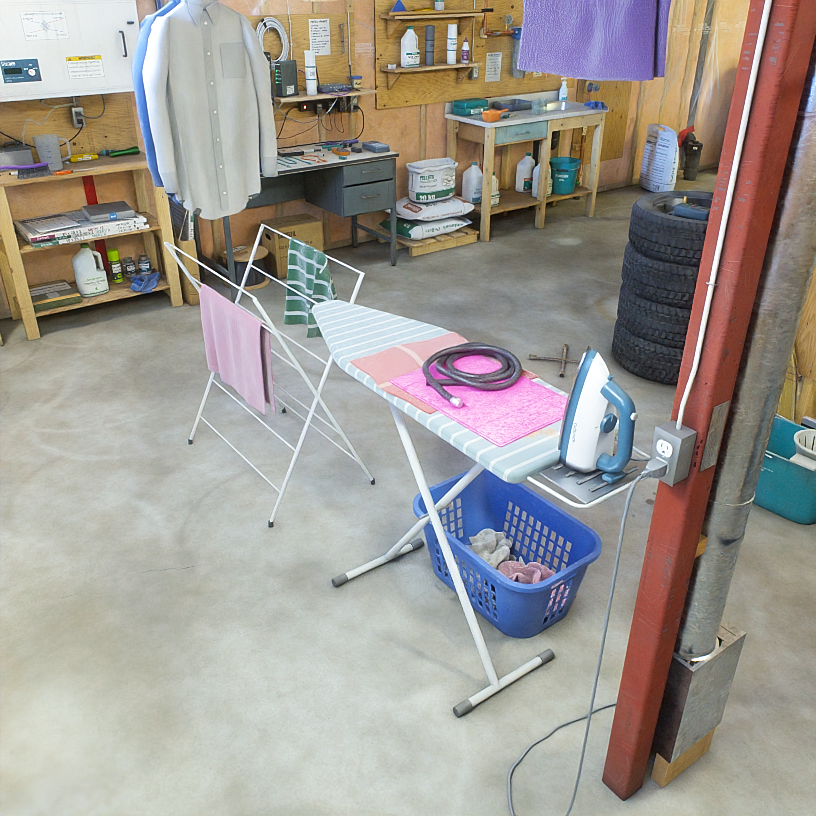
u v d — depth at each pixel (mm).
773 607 2569
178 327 4518
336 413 3663
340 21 5092
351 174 4938
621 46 1376
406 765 2058
